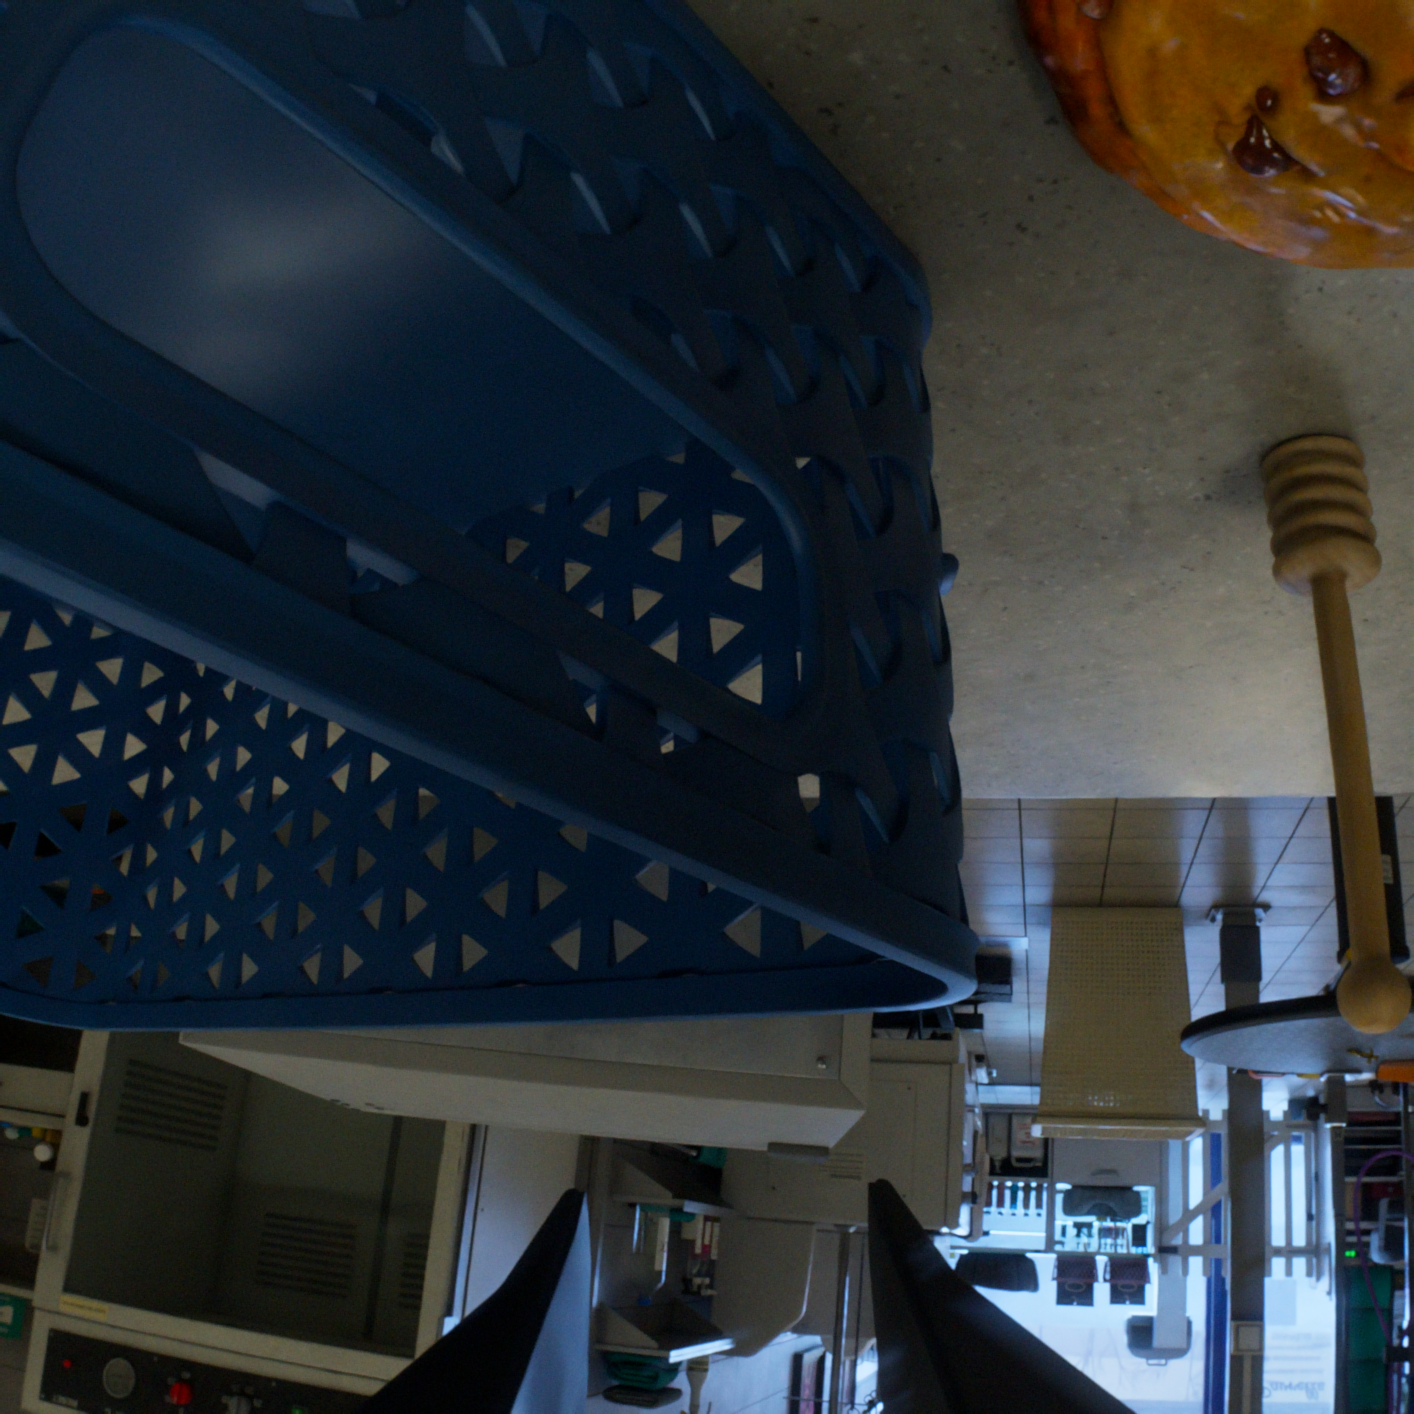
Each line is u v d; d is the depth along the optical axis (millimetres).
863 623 162
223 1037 887
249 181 190
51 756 335
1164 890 3330
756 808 133
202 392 89
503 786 107
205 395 89
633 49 164
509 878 241
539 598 113
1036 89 170
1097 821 2869
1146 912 3488
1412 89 138
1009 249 201
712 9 163
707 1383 3921
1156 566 287
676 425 244
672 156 152
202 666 388
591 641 118
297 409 248
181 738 451
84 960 327
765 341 161
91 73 170
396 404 244
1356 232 167
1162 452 247
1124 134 161
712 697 131
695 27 163
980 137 180
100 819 339
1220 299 205
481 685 104
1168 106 152
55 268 211
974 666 343
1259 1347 2974
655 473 251
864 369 182
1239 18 135
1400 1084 4146
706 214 156
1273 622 305
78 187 192
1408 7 128
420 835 261
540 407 242
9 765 325
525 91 130
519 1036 886
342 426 252
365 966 259
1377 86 139
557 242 128
